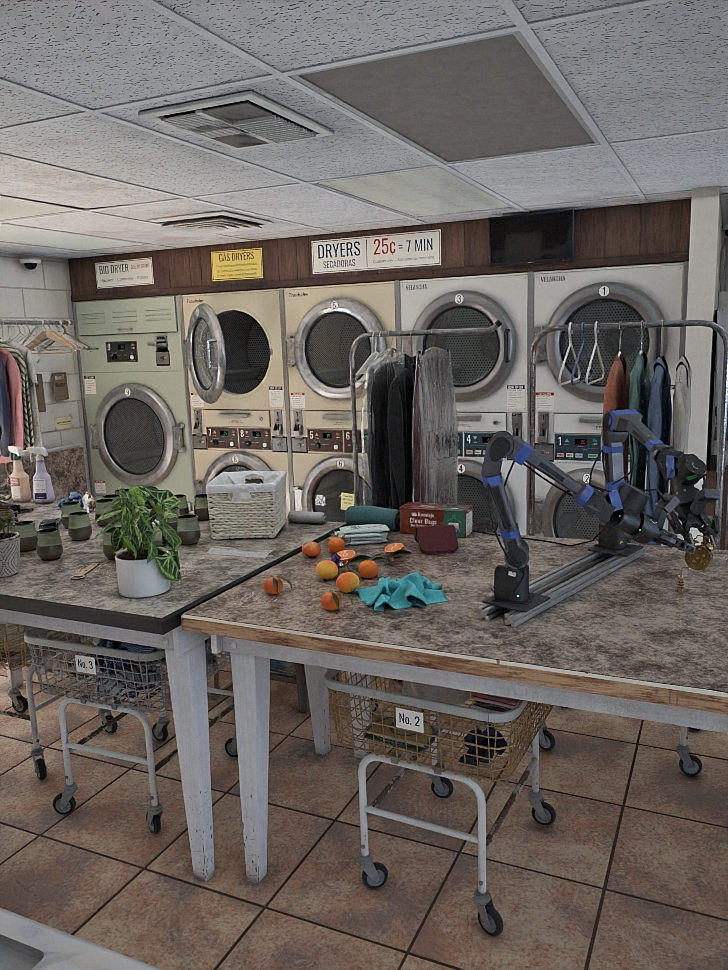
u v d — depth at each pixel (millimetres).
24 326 5425
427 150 2774
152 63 1831
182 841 2572
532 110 2335
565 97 2197
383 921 2190
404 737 2224
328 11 1575
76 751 3167
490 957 2051
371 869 2294
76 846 2567
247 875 2373
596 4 1584
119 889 2356
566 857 2432
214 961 2068
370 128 2465
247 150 2696
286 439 5247
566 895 2268
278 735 3242
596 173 3278
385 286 4753
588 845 2485
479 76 2011
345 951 2088
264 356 6031
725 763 2926
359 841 2542
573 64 1934
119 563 2226
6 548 2458
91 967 894
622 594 2137
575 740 3126
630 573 2318
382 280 4743
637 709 1736
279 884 2353
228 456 5410
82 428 5960
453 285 4576
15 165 2792
